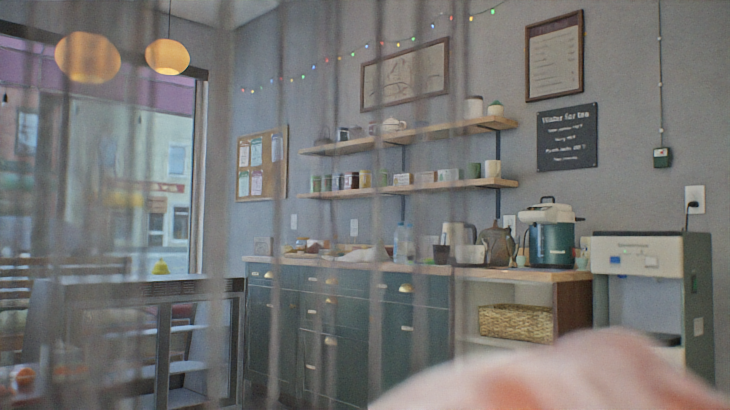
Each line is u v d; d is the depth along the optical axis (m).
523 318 2.323
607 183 2.538
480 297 2.609
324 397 3.050
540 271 2.183
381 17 0.983
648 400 0.517
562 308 2.158
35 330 0.782
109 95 0.824
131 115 0.831
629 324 2.159
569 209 2.468
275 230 0.903
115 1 0.839
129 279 0.826
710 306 2.134
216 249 0.866
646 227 2.405
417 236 0.987
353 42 3.875
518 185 2.869
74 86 0.815
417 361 0.967
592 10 2.638
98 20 0.826
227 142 0.877
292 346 3.286
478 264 2.454
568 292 2.196
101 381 0.804
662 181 2.369
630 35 2.502
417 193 0.992
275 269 0.904
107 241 0.816
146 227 0.834
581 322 2.262
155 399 2.870
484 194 3.017
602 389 0.486
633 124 2.470
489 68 3.041
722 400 0.534
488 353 2.637
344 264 2.958
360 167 3.747
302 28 4.323
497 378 0.419
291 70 4.397
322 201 0.938
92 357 0.801
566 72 2.706
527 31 2.863
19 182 0.780
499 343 2.315
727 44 2.224
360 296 2.891
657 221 2.374
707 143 2.254
